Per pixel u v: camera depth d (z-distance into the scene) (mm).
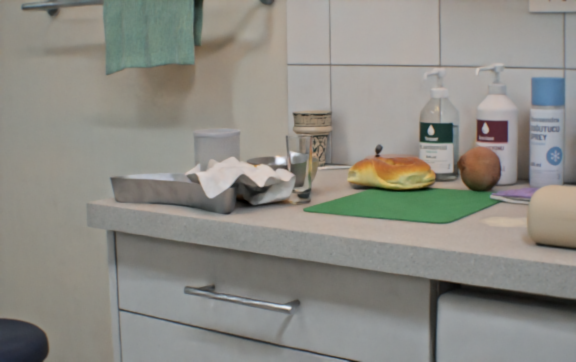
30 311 2749
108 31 2220
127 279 1642
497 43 1787
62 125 2561
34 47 2597
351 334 1375
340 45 1997
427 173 1662
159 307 1603
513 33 1765
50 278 2672
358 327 1367
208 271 1526
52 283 2669
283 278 1437
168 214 1507
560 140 1649
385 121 1955
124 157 2430
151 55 2142
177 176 1651
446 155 1771
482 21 1799
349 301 1371
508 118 1703
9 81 2680
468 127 1845
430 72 1749
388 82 1940
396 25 1912
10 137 2706
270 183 1533
